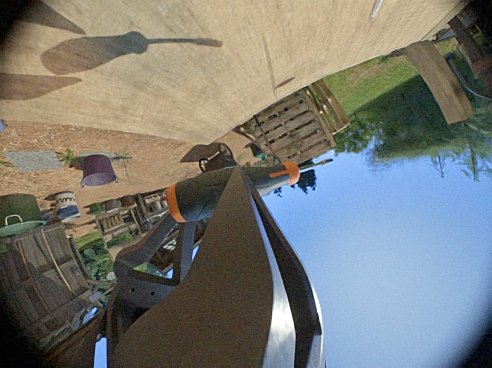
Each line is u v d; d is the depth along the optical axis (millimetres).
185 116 197
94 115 73
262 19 73
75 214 725
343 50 136
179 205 51
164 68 90
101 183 812
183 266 58
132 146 999
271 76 187
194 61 102
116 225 1853
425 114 2297
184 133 249
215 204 58
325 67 189
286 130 1488
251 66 148
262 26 83
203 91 161
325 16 69
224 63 125
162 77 99
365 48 124
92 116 72
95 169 635
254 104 270
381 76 1498
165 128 195
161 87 112
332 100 1197
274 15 70
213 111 228
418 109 2793
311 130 1368
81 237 2213
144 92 102
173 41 66
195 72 119
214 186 58
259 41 104
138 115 127
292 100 1381
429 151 2596
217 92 179
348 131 10272
